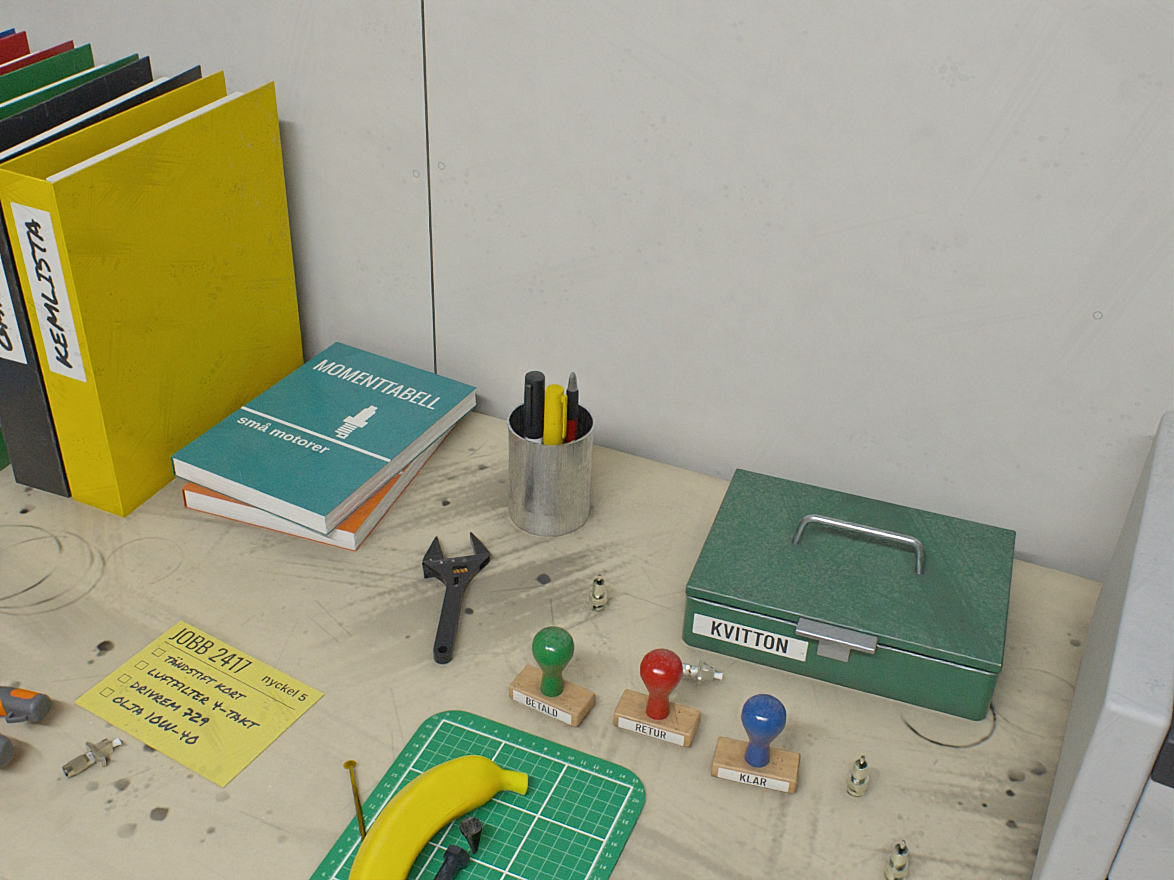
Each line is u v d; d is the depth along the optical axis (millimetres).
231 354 1200
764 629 980
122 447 1094
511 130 1123
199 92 1146
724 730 945
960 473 1124
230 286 1171
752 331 1132
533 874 831
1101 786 724
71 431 1089
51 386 1069
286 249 1235
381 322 1297
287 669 978
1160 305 980
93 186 983
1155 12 879
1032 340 1035
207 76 1150
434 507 1153
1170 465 886
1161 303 979
